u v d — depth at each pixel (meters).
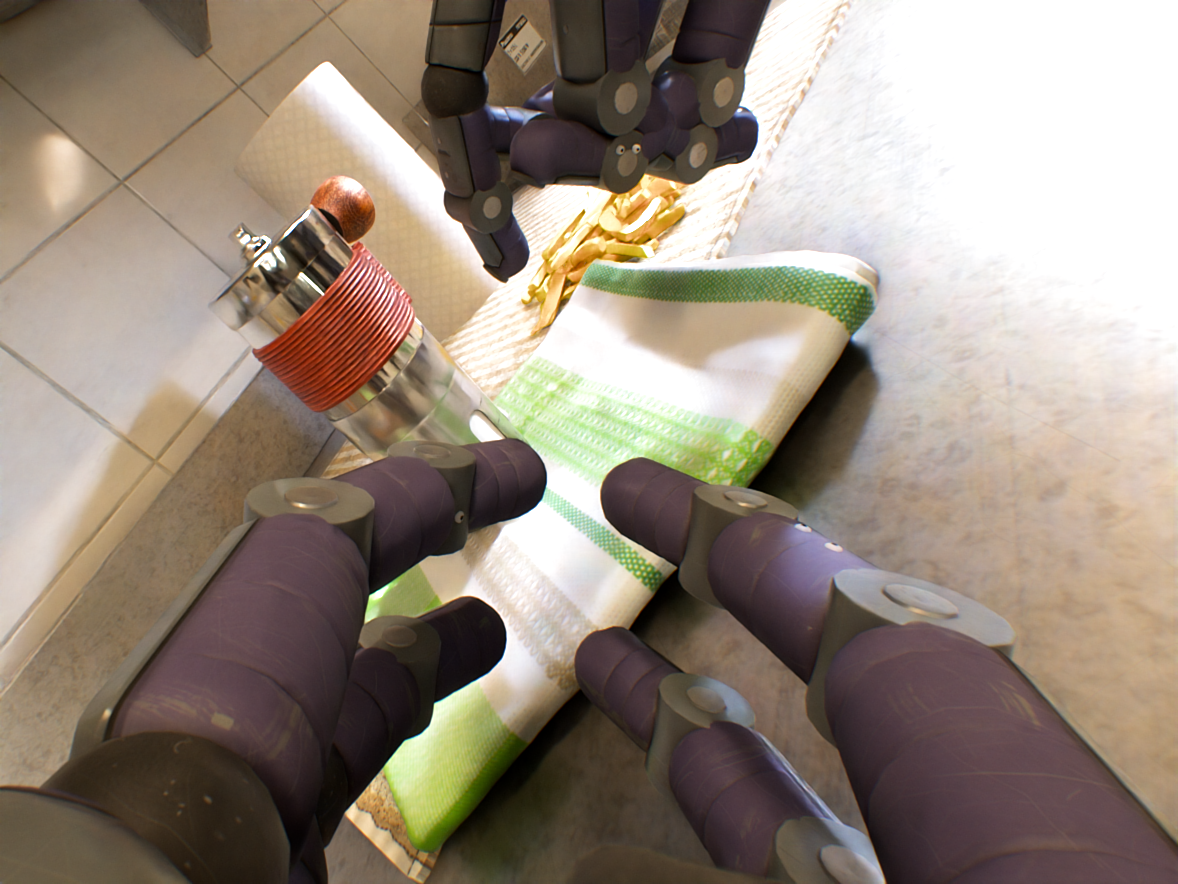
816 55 0.401
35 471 0.561
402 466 0.130
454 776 0.203
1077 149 0.208
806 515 0.193
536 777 0.203
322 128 0.532
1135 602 0.125
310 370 0.247
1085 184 0.197
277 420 0.671
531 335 0.446
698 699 0.141
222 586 0.078
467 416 0.268
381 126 0.563
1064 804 0.056
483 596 0.246
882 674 0.079
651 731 0.144
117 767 0.051
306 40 0.854
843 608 0.093
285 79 0.818
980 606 0.094
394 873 0.220
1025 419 0.164
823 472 0.199
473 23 0.209
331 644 0.077
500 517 0.152
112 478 0.592
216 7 0.790
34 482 0.558
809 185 0.314
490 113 0.229
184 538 0.593
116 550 0.561
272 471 0.654
